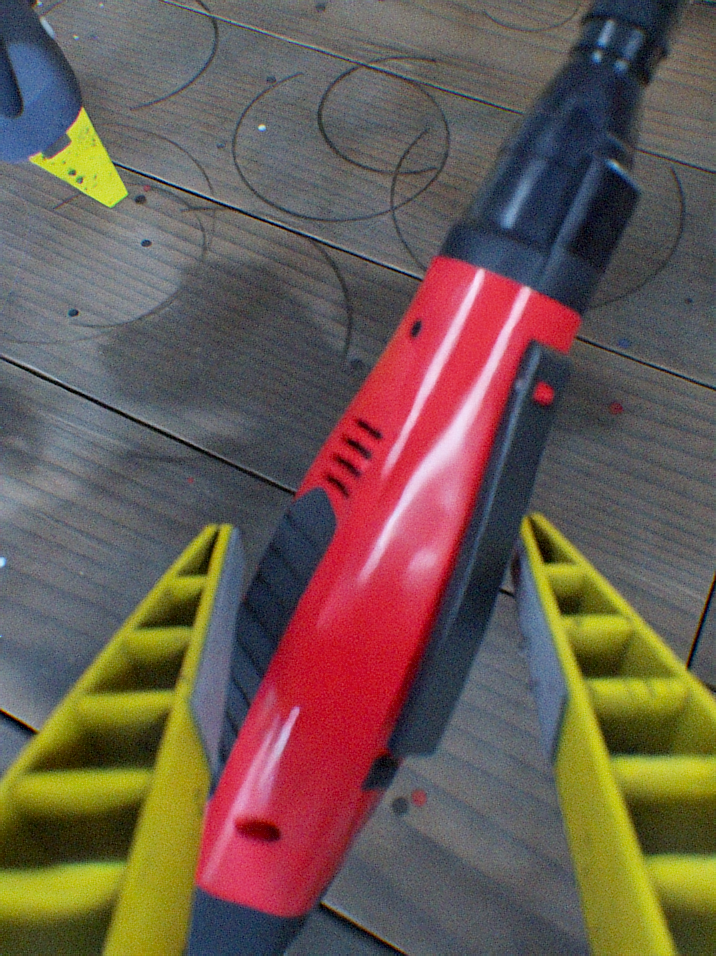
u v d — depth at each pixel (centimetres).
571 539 33.7
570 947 27.0
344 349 38.6
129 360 38.8
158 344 39.1
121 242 42.3
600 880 8.9
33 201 43.9
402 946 27.2
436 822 28.9
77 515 35.0
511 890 27.8
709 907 8.2
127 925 7.6
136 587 33.4
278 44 49.3
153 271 41.3
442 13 50.1
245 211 42.9
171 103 47.1
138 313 40.1
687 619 32.0
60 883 8.1
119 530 34.6
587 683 10.0
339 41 49.2
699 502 34.3
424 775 29.6
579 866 9.9
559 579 12.1
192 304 40.2
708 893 8.0
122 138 45.9
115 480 35.8
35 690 31.6
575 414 36.5
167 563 33.8
